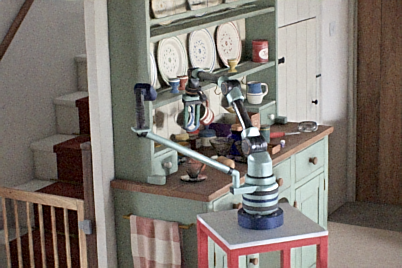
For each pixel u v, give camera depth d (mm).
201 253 3783
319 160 4845
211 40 4617
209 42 4604
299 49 5624
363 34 6223
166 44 4302
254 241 3463
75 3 5265
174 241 3908
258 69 4762
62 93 5247
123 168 4051
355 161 6443
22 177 5022
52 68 5149
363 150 6408
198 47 4538
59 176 5013
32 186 4964
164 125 4367
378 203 6446
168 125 4397
